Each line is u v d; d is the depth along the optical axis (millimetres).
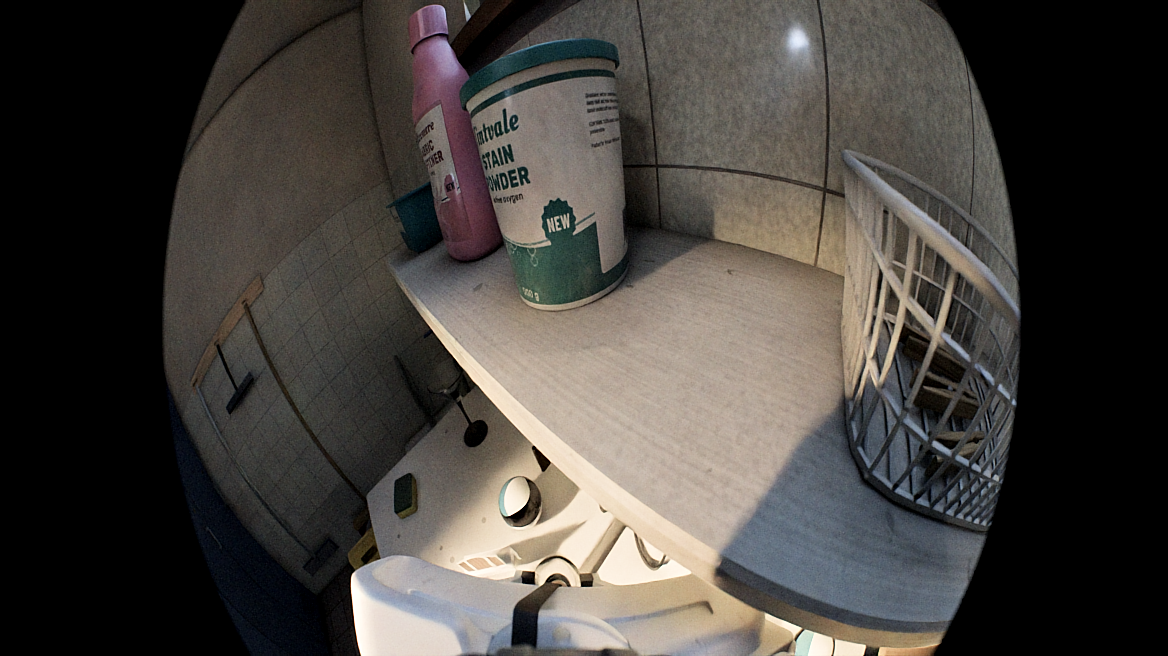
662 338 139
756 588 54
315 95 566
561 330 162
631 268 201
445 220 276
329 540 875
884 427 64
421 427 1471
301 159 618
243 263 430
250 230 441
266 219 520
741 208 188
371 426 1188
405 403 1362
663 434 100
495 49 273
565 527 489
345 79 673
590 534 471
